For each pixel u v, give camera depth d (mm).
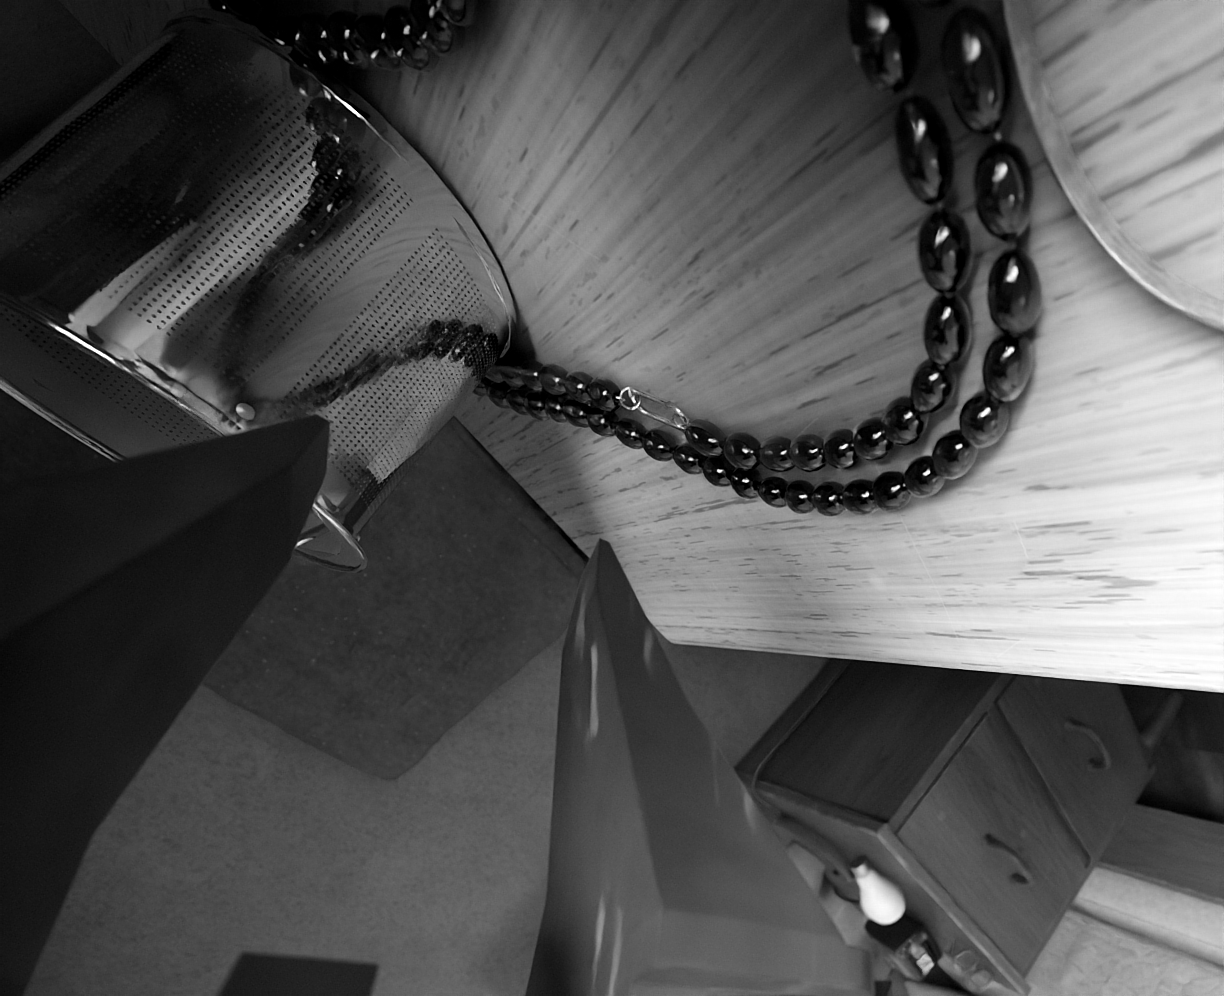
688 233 123
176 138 123
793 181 104
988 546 143
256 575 88
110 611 63
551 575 797
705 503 198
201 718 719
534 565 787
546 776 949
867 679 1084
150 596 68
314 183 133
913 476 129
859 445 130
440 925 901
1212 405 94
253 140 128
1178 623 130
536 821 952
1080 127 78
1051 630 153
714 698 1089
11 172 118
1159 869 1182
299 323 133
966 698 921
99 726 70
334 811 806
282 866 785
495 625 786
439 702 777
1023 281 90
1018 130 82
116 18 174
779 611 227
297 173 131
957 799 905
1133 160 78
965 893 954
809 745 1041
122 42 181
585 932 89
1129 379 98
